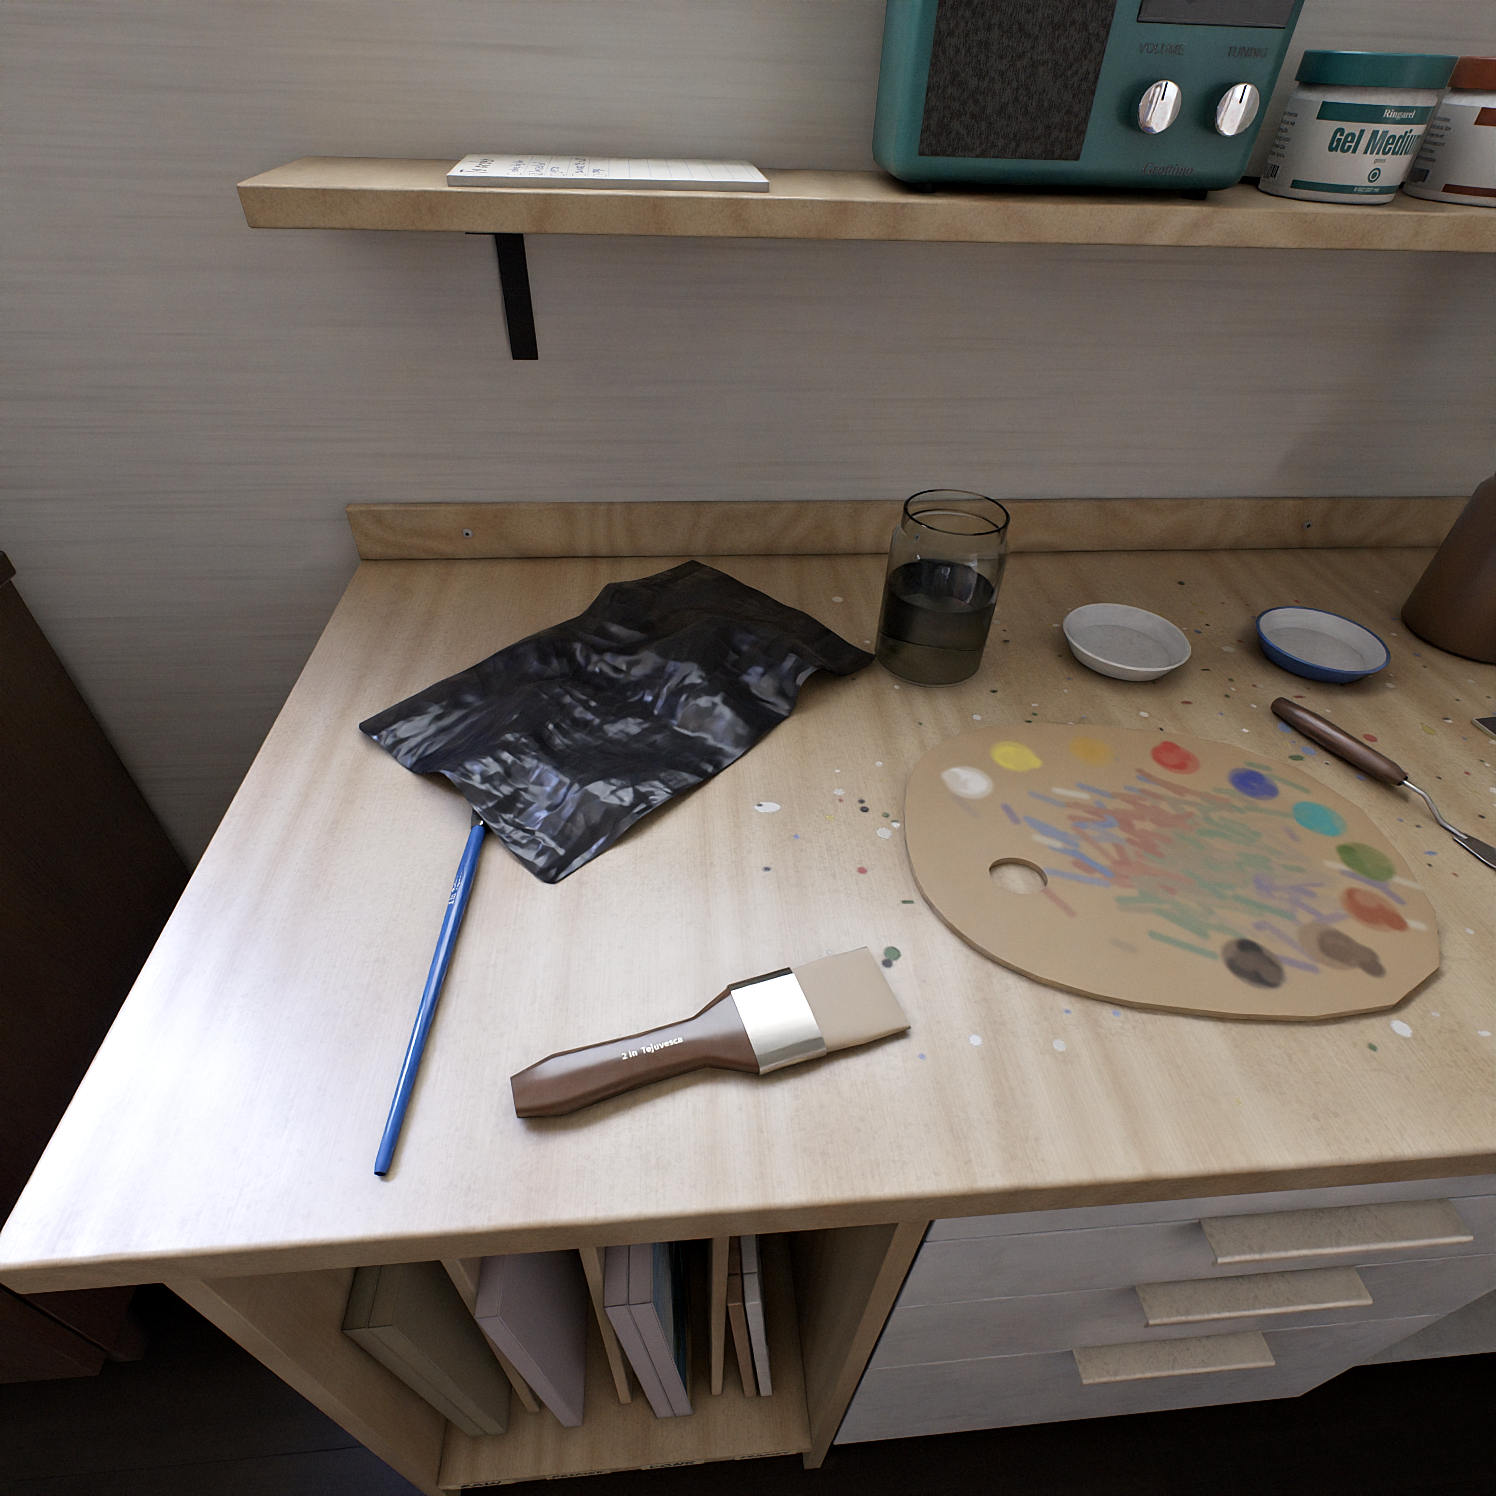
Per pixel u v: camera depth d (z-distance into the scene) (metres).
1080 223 0.526
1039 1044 0.417
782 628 0.665
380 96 0.561
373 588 0.725
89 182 0.577
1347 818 0.539
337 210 0.489
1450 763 0.592
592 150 0.590
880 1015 0.418
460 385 0.683
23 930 0.736
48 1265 0.332
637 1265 0.637
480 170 0.507
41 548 0.742
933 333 0.688
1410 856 0.523
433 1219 0.348
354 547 0.766
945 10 0.468
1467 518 0.669
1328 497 0.812
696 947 0.454
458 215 0.495
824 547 0.791
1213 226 0.533
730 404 0.712
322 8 0.530
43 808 0.764
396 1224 0.346
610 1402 0.859
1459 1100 0.402
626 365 0.684
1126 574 0.787
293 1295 0.530
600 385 0.693
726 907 0.475
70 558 0.750
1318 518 0.817
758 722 0.590
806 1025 0.409
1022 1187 0.366
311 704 0.602
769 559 0.787
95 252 0.604
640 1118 0.383
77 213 0.588
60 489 0.710
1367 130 0.528
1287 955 0.456
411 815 0.522
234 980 0.430
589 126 0.581
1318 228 0.539
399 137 0.576
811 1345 0.819
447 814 0.524
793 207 0.507
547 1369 0.728
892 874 0.498
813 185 0.543
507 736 0.550
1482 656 0.686
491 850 0.502
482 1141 0.373
